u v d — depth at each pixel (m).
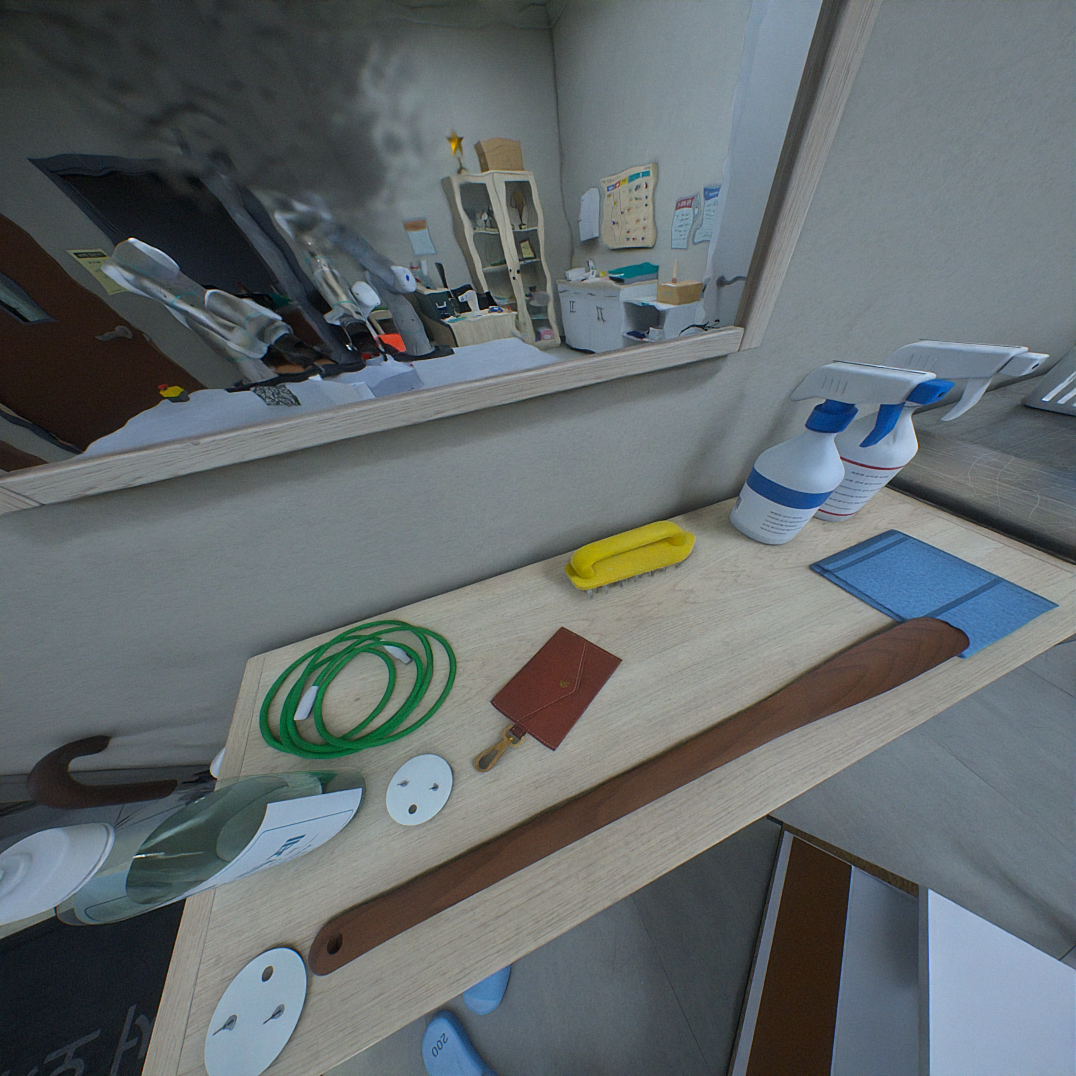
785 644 0.315
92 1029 0.655
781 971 0.546
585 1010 0.623
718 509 0.472
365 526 0.293
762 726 0.260
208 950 0.204
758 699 0.282
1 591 0.222
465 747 0.274
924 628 0.304
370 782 0.262
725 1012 0.608
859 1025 0.421
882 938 0.469
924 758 0.857
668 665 0.310
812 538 0.414
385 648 0.344
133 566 0.243
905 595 0.336
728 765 0.249
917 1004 0.428
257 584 0.299
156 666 0.333
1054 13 0.190
